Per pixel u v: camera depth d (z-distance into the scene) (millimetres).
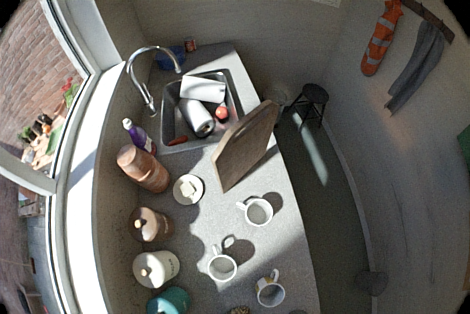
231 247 523
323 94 1404
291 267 486
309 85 1450
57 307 757
